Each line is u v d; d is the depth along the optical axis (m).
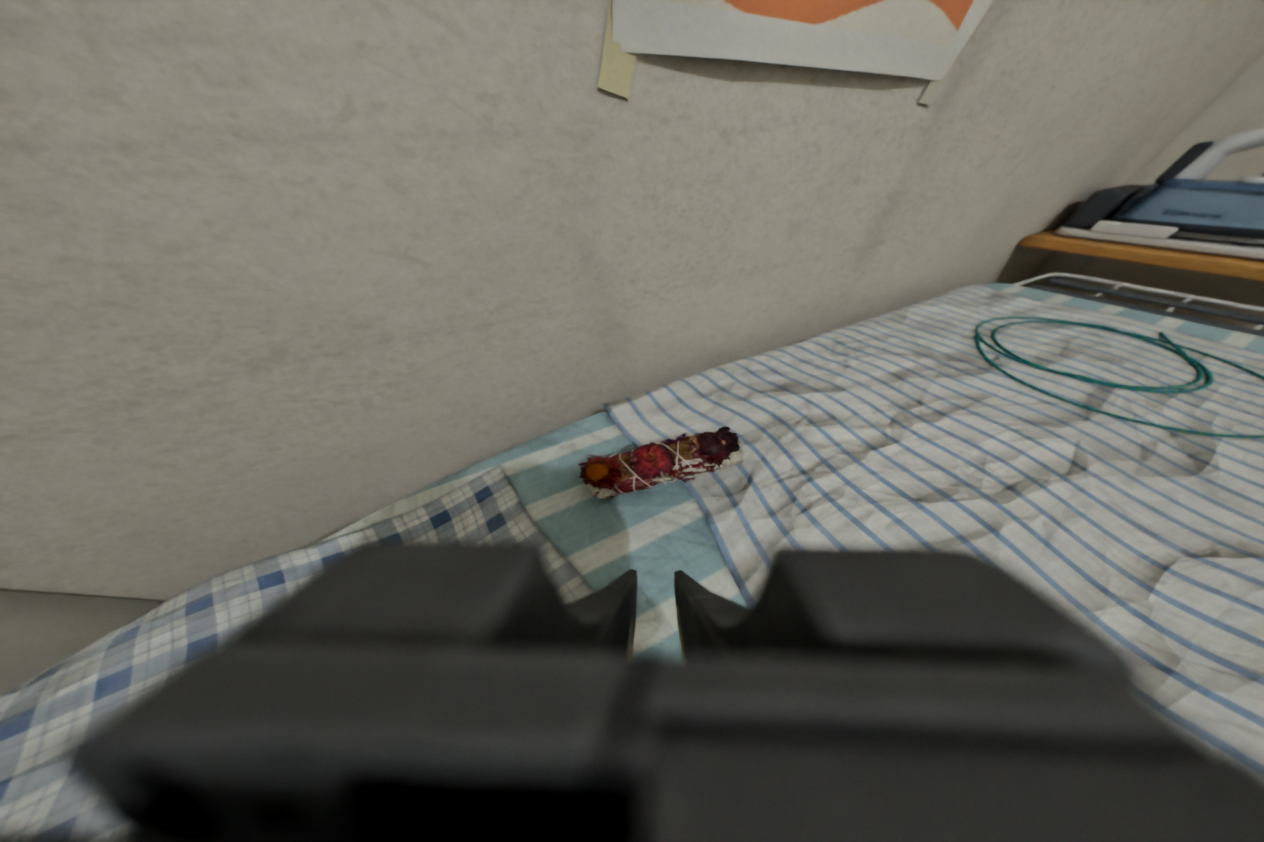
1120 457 0.238
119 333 0.170
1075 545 0.190
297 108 0.143
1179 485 0.218
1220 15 0.375
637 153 0.215
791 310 0.434
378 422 0.279
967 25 0.243
